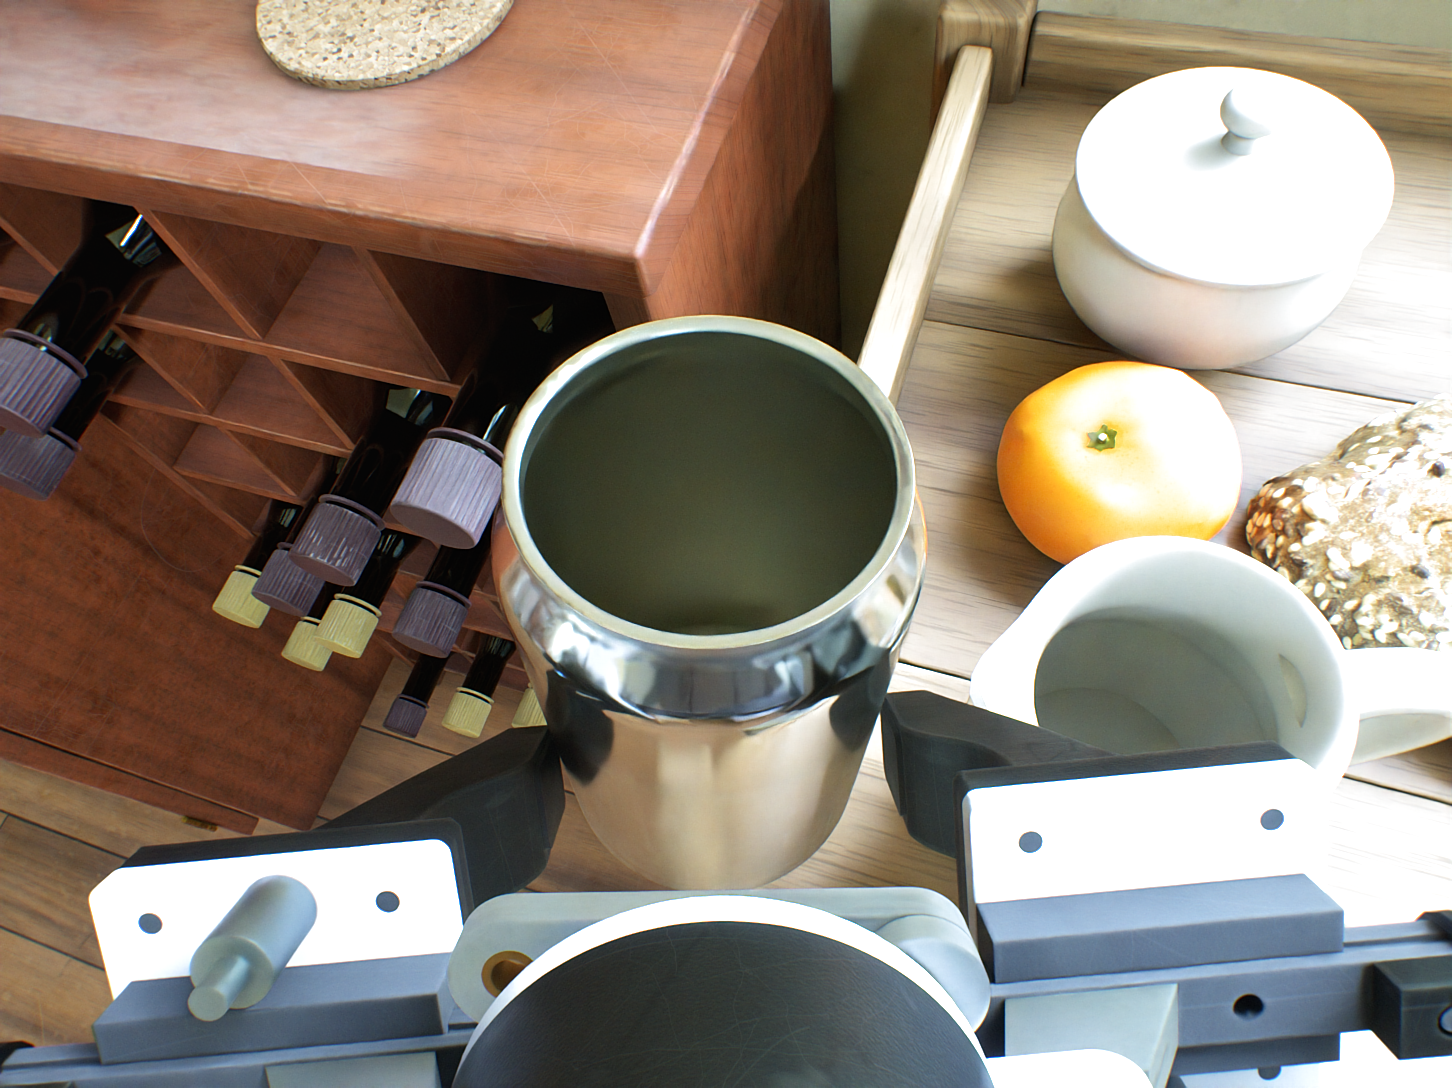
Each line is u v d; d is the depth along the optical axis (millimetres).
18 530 695
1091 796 120
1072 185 328
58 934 1096
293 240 489
